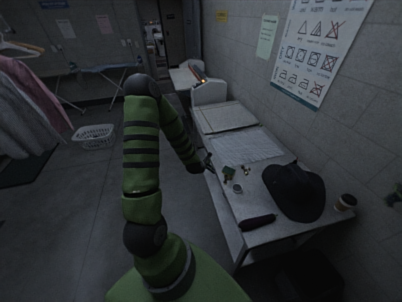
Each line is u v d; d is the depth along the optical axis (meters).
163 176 2.167
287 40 1.056
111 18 3.020
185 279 0.465
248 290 1.261
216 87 1.920
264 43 1.288
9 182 2.188
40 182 2.180
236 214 0.851
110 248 1.529
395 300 0.741
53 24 2.893
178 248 0.458
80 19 2.932
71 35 3.041
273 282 1.291
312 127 1.001
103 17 2.984
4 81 1.054
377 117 0.680
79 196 1.984
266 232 0.777
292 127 1.165
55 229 1.688
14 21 2.760
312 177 0.937
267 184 0.916
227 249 1.481
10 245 1.587
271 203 0.890
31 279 1.373
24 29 2.849
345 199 0.775
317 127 0.967
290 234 0.766
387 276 0.754
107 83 3.718
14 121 1.205
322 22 0.820
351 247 0.900
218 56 2.309
